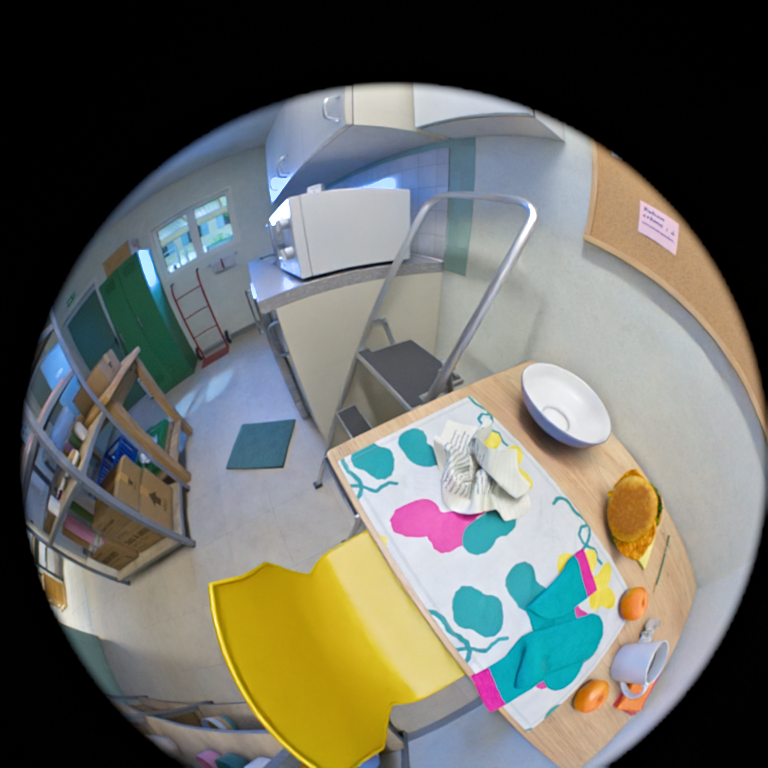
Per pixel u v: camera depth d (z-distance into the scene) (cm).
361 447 38.7
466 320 69.3
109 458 87.6
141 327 106.3
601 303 28.3
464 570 27.7
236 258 152.1
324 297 53.1
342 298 56.1
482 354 72.0
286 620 32.1
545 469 35.7
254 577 30.3
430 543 30.0
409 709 57.2
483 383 47.5
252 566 92.3
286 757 10.5
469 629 23.3
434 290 68.5
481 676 19.1
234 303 195.3
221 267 144.7
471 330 39.8
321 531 103.5
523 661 18.6
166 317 128.9
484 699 17.0
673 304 11.6
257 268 95.0
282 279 56.0
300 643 30.9
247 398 157.2
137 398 181.1
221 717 31.8
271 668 20.5
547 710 13.4
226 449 130.8
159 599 71.3
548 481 34.3
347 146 21.4
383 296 57.8
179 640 60.6
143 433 76.2
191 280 134.9
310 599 43.1
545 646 19.7
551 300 39.5
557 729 10.0
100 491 35.8
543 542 28.9
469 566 28.0
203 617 73.1
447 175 30.3
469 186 30.2
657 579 20.1
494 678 18.6
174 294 131.2
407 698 33.1
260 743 16.3
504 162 16.5
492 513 31.9
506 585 26.1
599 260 21.7
